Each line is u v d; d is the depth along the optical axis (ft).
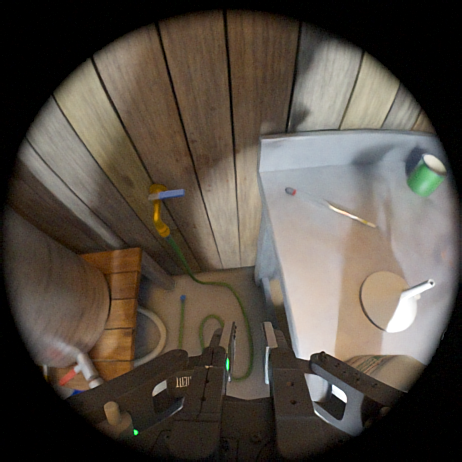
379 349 1.086
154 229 2.627
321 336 1.154
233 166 1.853
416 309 1.167
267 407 0.207
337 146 1.607
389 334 1.119
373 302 1.150
